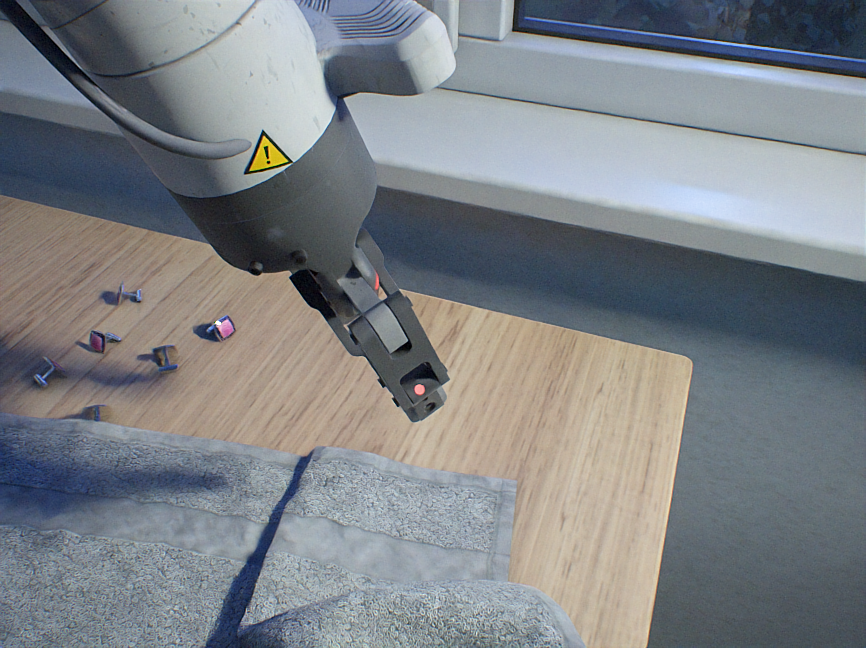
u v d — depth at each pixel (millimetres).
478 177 574
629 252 600
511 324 580
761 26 2703
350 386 528
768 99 599
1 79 706
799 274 561
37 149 771
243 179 257
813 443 650
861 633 776
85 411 494
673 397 521
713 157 597
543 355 553
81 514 441
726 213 534
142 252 650
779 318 589
